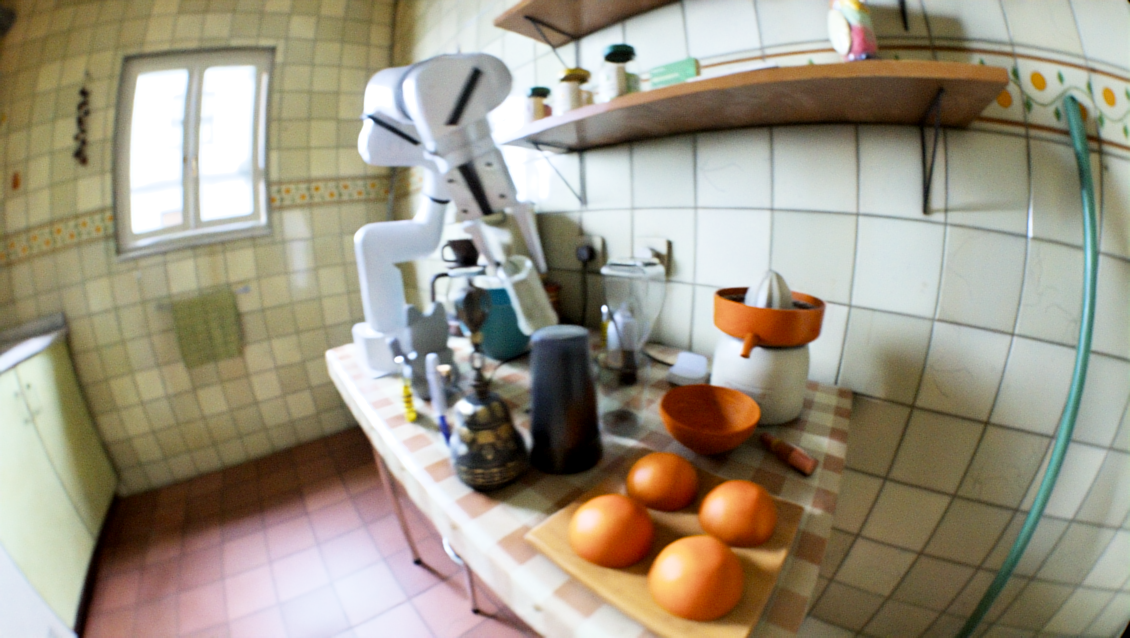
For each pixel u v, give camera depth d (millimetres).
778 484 308
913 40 279
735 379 426
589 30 686
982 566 262
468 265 853
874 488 454
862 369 465
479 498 325
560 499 324
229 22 880
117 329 804
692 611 173
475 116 336
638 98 462
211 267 1130
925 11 242
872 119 363
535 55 839
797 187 496
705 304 667
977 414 312
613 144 740
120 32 485
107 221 712
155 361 957
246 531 901
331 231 1534
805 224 501
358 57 1406
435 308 539
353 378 607
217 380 1193
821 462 326
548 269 969
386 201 1713
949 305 343
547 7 584
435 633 701
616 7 581
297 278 1446
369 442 1618
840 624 481
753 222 566
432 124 327
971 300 314
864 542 462
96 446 663
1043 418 214
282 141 1261
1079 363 138
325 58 1288
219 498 1018
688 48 560
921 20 254
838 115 386
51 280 515
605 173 772
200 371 1128
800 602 175
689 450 389
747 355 368
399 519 884
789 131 479
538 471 368
